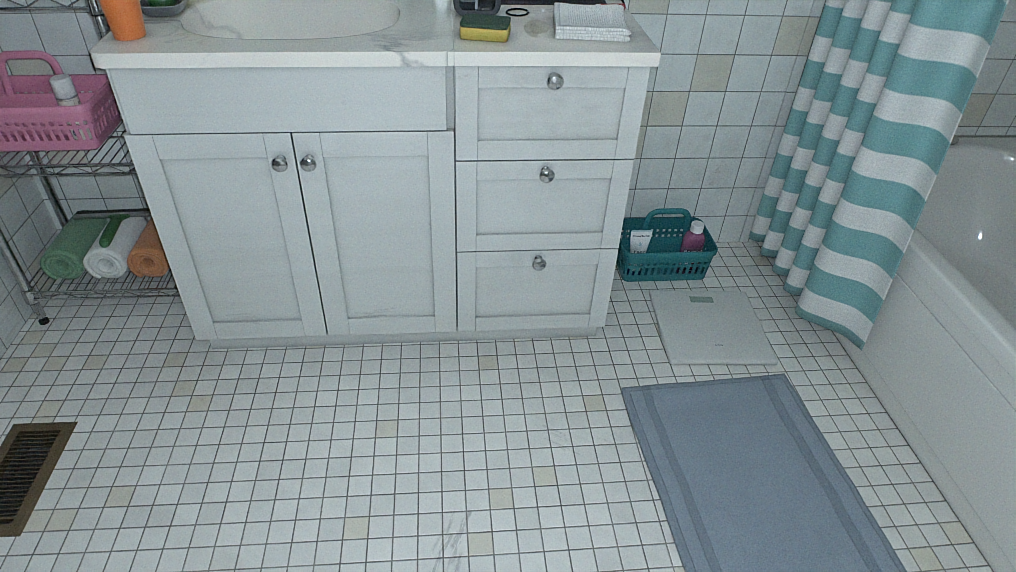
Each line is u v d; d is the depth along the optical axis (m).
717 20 1.761
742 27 1.778
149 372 1.700
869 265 1.645
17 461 1.528
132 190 1.933
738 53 1.824
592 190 1.482
